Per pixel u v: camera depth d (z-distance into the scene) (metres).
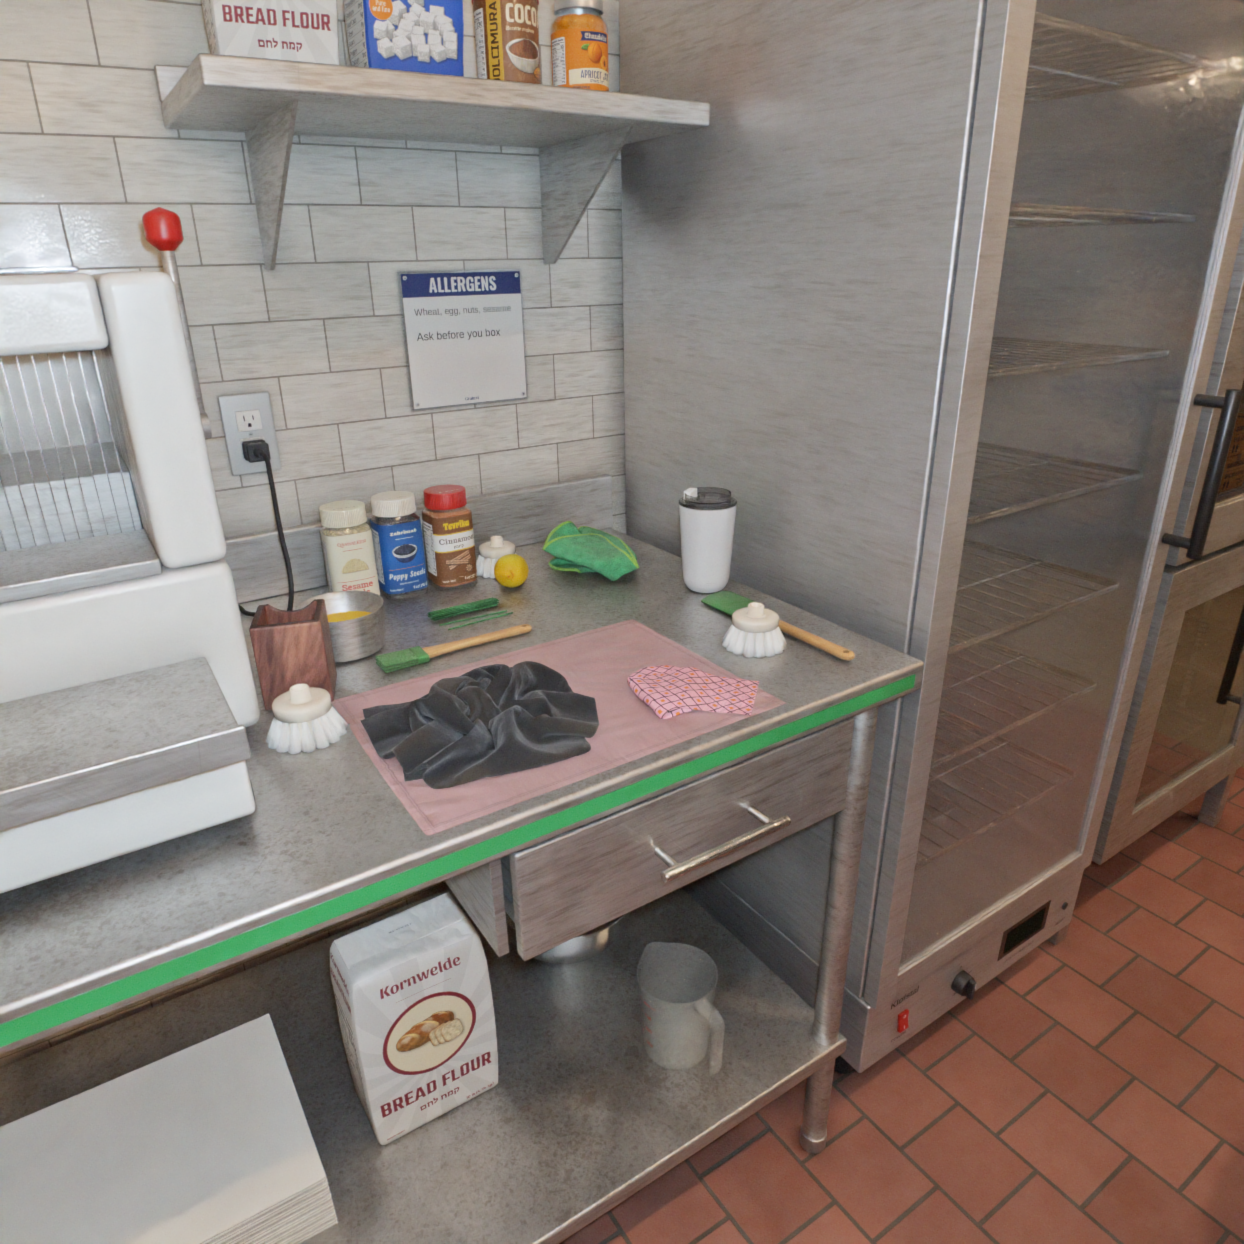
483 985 1.149
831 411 1.119
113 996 0.604
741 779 0.926
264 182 1.071
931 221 0.933
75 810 0.650
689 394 1.360
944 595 1.063
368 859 0.708
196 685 0.762
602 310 1.475
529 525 1.490
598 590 1.287
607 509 1.570
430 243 1.280
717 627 1.150
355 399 1.293
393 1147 1.149
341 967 1.073
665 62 1.228
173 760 0.634
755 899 1.530
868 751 1.089
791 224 1.102
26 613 0.727
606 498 1.561
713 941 1.499
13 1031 0.572
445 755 0.805
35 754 0.655
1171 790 1.747
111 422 0.979
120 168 1.042
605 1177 1.107
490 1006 1.170
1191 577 1.462
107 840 0.670
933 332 0.964
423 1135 1.165
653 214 1.332
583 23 1.106
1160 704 1.564
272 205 1.063
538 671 0.986
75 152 1.012
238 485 1.239
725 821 0.934
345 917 0.694
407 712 0.918
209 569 0.802
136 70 1.018
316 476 1.297
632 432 1.520
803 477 1.190
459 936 1.115
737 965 1.446
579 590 1.289
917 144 0.925
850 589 1.164
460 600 1.258
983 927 1.447
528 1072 1.257
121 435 0.857
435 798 0.788
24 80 0.964
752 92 1.104
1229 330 1.267
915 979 1.366
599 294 1.462
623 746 0.868
